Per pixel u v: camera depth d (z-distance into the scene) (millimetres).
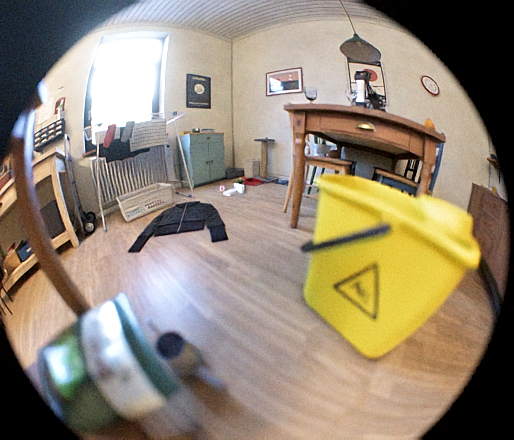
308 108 592
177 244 899
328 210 358
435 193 953
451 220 130
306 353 388
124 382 114
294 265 738
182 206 1366
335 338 416
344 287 373
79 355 104
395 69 509
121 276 648
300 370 344
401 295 226
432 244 154
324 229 388
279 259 778
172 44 893
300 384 307
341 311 398
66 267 637
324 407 232
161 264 744
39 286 402
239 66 1728
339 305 402
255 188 1923
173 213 1256
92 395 64
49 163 425
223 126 2334
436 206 164
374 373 273
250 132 2326
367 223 276
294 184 892
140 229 1080
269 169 2441
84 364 96
